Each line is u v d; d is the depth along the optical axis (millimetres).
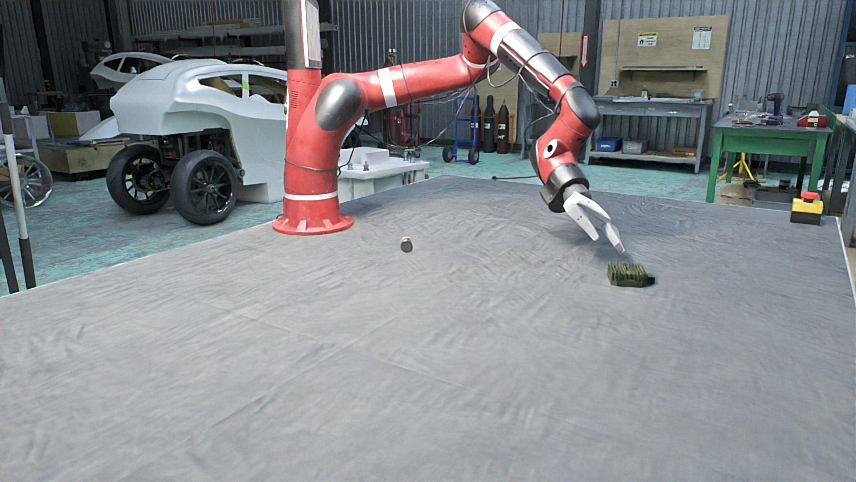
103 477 551
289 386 715
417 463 574
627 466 569
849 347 817
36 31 12089
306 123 1347
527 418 649
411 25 9744
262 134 5316
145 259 1206
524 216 1575
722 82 7533
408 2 9691
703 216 1578
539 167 1298
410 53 9888
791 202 4263
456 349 813
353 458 581
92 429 626
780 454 586
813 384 719
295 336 852
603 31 8176
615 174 7296
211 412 659
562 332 866
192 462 574
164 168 5264
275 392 702
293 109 1360
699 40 7491
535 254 1242
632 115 8251
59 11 12473
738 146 3926
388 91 1540
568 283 1070
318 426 634
